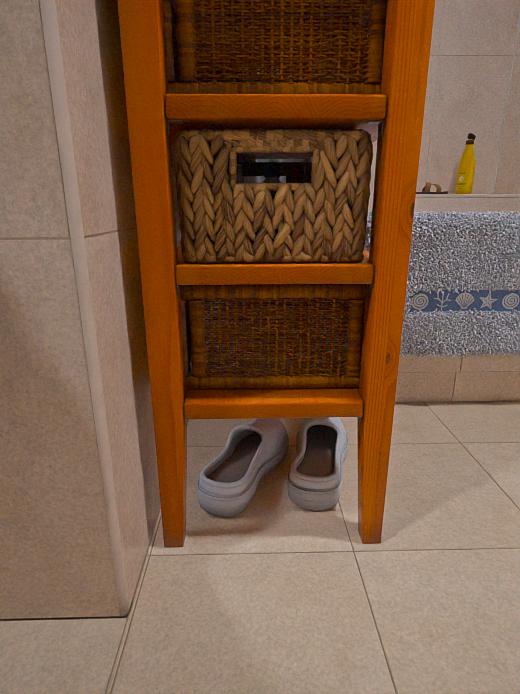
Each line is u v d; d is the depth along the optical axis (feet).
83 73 1.345
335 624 1.728
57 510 1.599
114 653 1.617
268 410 1.912
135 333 1.924
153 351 1.810
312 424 2.739
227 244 1.721
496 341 3.305
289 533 2.209
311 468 2.543
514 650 1.625
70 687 1.503
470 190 5.681
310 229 1.707
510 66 5.715
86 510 1.602
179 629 1.709
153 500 2.244
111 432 1.582
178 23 1.586
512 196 5.318
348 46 1.625
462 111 5.863
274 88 1.653
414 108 1.556
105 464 1.550
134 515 1.880
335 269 1.731
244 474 2.490
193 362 1.989
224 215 1.684
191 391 2.023
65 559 1.667
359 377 2.027
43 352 1.414
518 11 5.529
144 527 2.052
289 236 1.715
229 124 1.684
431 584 1.909
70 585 1.706
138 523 1.944
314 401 1.917
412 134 1.582
